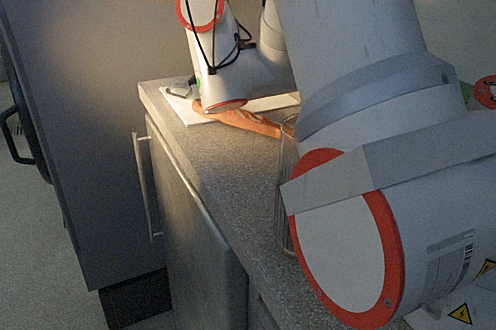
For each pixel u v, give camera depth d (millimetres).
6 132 1027
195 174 618
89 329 1461
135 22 929
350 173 214
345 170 218
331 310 272
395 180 203
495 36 724
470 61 774
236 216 518
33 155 1097
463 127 219
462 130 219
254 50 626
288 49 276
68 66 916
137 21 929
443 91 219
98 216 1164
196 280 824
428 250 202
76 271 1698
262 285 443
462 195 213
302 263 296
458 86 232
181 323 1236
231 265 585
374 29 229
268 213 523
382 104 216
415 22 240
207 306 776
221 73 592
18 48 854
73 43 895
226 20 599
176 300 1224
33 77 896
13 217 2002
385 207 196
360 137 222
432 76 218
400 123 214
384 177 201
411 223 199
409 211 200
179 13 585
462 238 212
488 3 725
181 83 935
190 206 710
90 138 1029
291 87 660
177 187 783
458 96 227
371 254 215
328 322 383
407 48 231
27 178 2301
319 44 243
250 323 657
